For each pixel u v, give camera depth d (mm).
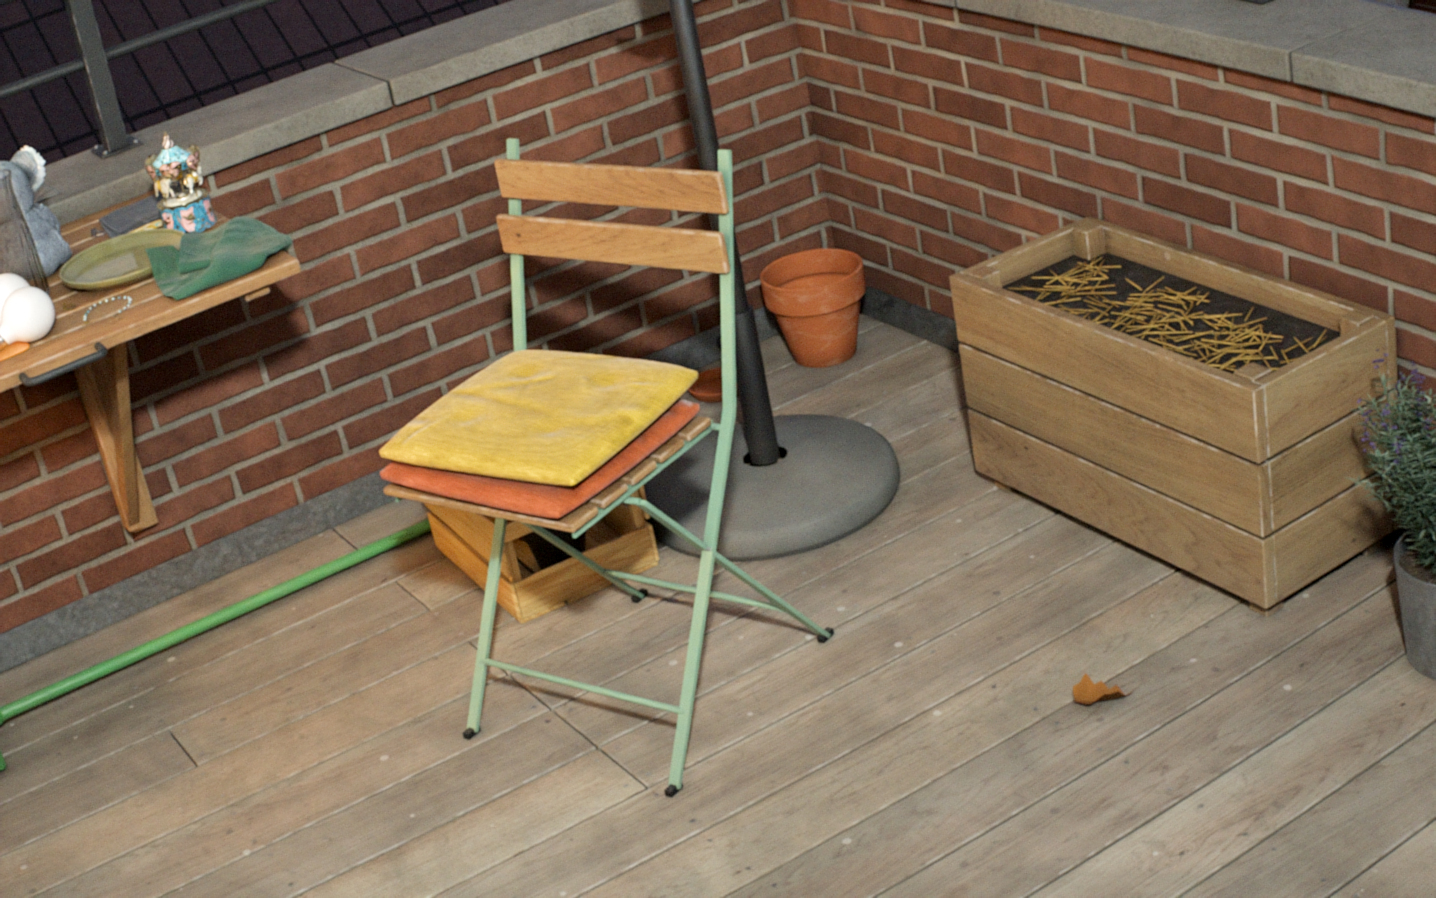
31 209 3248
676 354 4279
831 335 4165
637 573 3604
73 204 3497
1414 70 2864
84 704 3535
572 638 3453
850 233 4339
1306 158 3115
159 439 3735
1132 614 3208
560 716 3255
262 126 3645
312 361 3855
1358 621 3065
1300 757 2804
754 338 3616
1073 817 2791
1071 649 3155
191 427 3762
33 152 3245
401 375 3962
